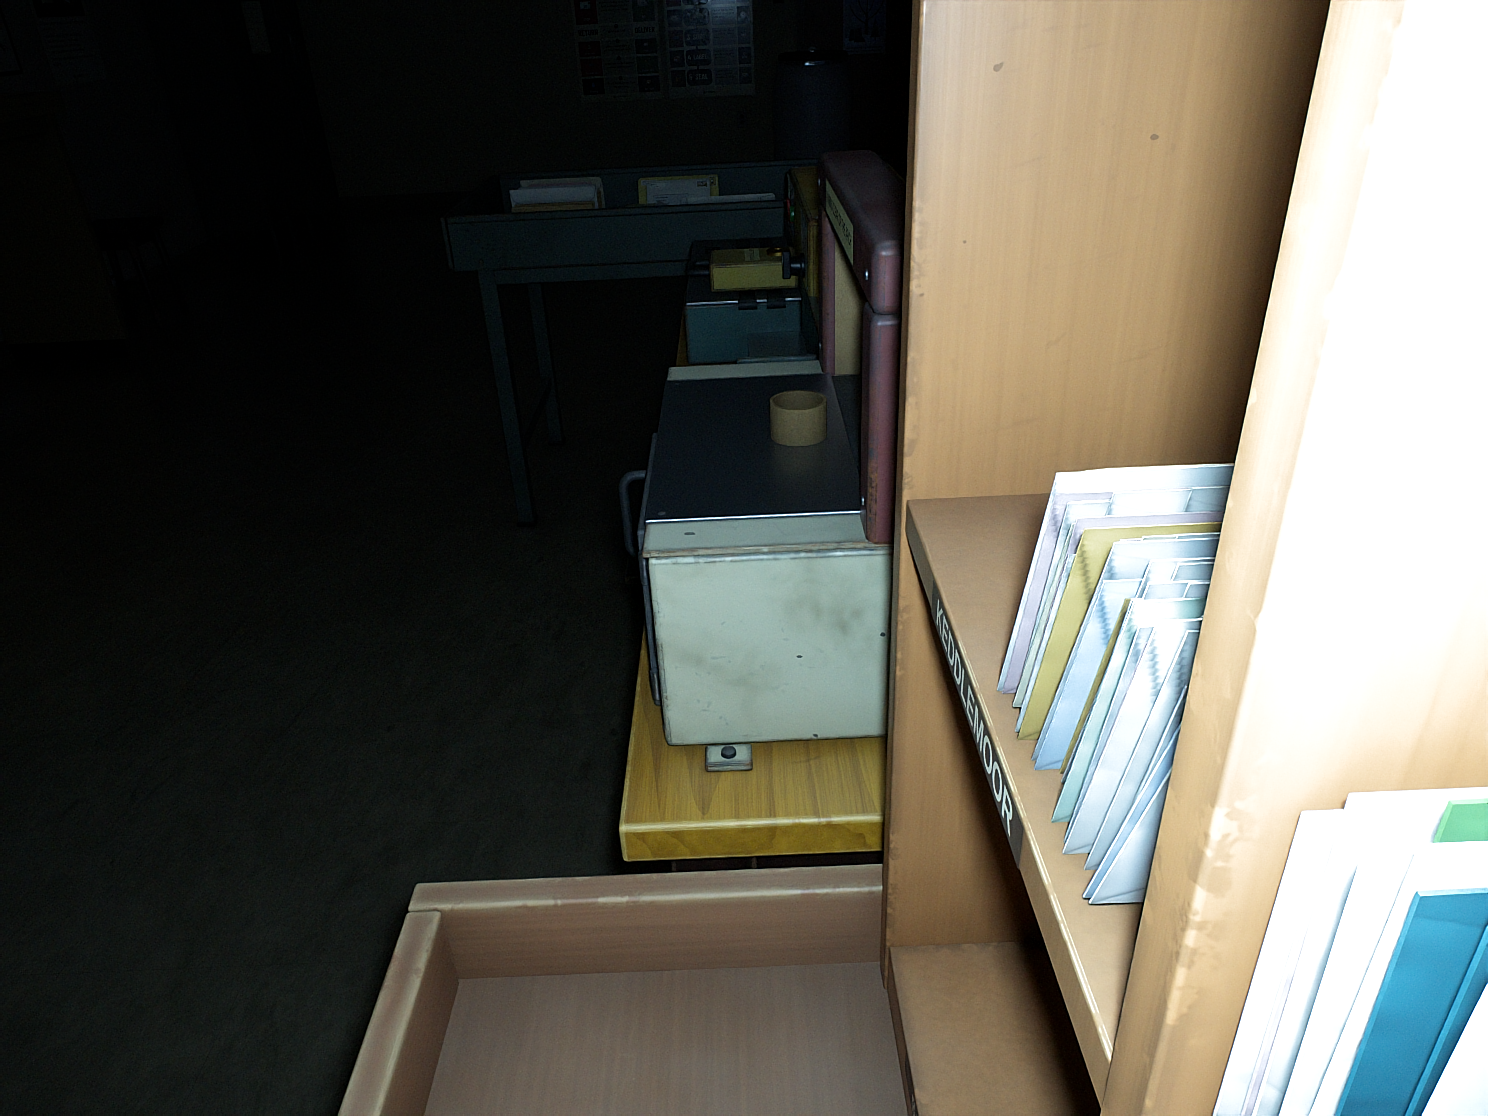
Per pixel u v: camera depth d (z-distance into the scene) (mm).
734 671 734
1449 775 161
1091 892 254
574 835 1834
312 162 6320
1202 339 436
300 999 1555
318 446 3530
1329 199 125
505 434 2788
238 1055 1476
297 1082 1434
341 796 1952
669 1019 623
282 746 2093
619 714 2137
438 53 7143
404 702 2207
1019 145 398
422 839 1842
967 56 383
